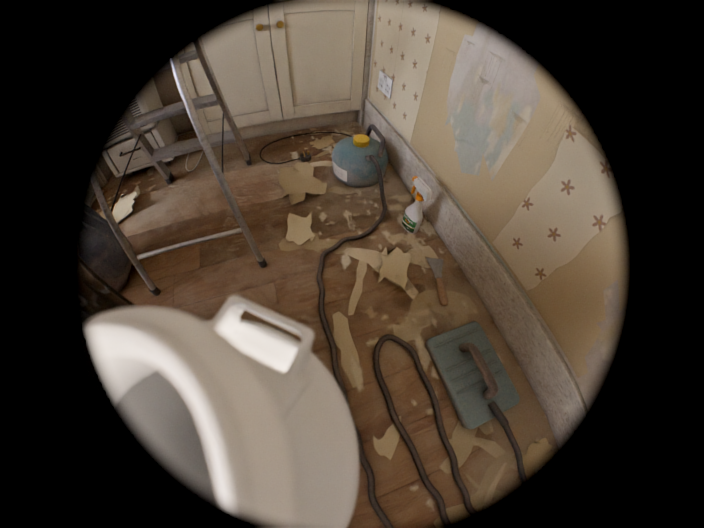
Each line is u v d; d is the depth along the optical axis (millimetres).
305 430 212
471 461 583
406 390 683
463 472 569
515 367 723
